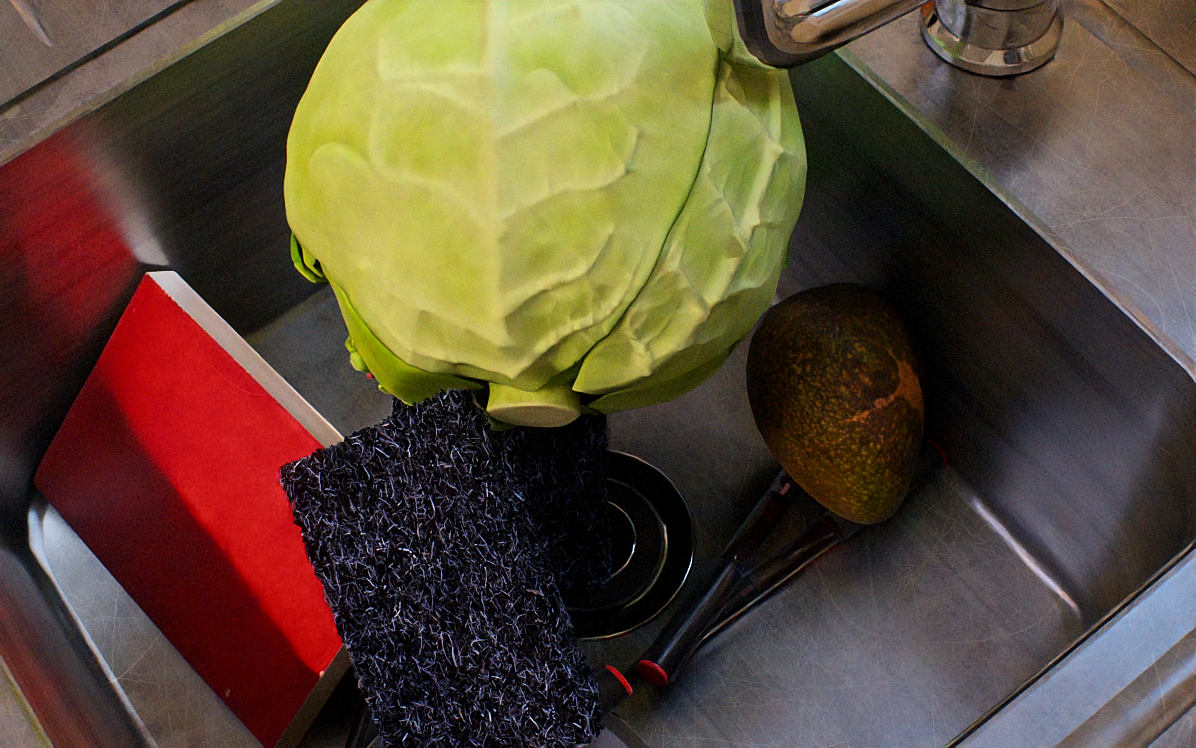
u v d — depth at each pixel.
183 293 0.736
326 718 0.705
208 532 0.709
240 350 0.718
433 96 0.549
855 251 0.722
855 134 0.675
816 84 0.680
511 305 0.551
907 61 0.647
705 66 0.563
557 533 0.723
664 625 0.718
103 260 0.722
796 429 0.686
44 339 0.729
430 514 0.597
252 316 0.802
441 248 0.553
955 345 0.692
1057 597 0.711
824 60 0.666
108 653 0.726
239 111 0.716
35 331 0.723
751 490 0.749
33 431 0.757
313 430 0.692
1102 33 0.649
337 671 0.684
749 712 0.695
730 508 0.745
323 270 0.619
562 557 0.718
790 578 0.725
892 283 0.710
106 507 0.737
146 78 0.674
